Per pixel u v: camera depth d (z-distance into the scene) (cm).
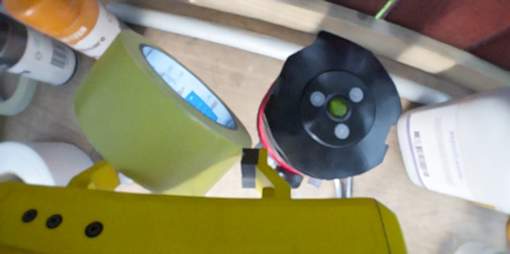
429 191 38.5
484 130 21.1
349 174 18.1
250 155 15.8
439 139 28.4
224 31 38.0
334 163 18.1
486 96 21.4
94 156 40.0
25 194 11.8
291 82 18.5
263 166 15.0
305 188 39.1
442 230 38.1
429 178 32.3
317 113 17.9
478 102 22.0
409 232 38.3
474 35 28.7
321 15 33.4
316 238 10.2
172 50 40.6
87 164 38.1
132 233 10.4
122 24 35.7
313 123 17.9
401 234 10.1
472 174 23.8
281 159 20.7
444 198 38.4
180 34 40.7
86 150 40.1
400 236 10.0
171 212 11.3
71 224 10.6
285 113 18.3
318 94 18.0
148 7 41.1
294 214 11.2
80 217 10.9
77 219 10.8
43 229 10.2
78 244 9.8
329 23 34.9
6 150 29.6
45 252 9.3
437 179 30.5
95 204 11.5
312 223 10.8
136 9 38.6
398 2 29.4
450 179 27.8
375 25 33.0
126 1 41.3
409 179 38.7
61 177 31.0
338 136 17.8
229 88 40.1
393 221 10.6
